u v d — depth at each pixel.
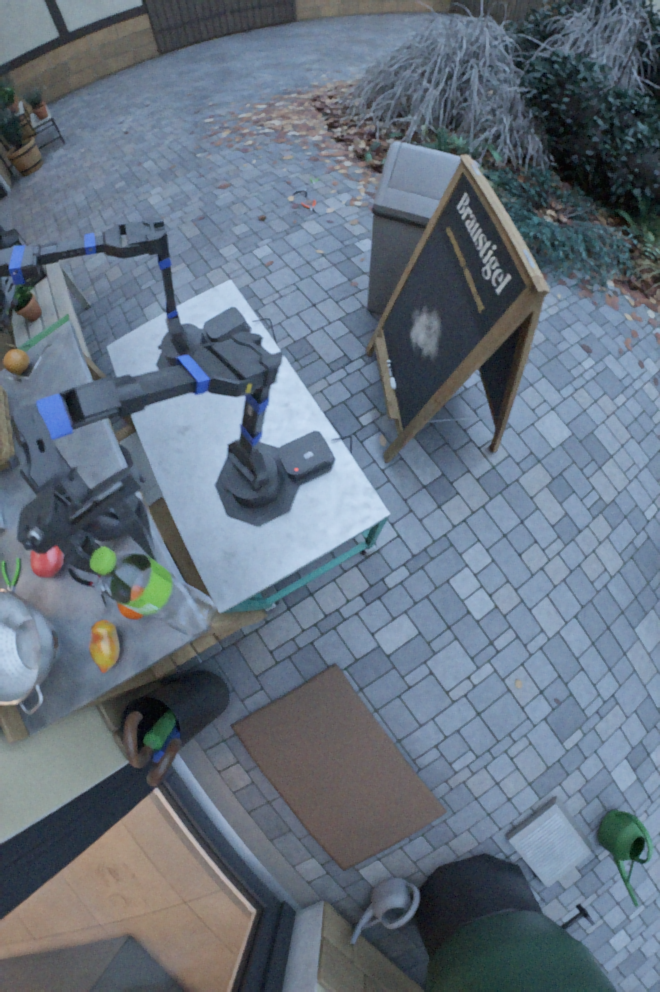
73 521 0.392
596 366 1.790
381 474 1.628
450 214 0.994
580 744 1.261
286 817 1.218
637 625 1.401
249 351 0.551
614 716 1.286
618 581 1.463
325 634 1.443
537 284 0.697
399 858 1.150
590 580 1.471
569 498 1.580
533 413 1.705
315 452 0.904
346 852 1.158
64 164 2.741
